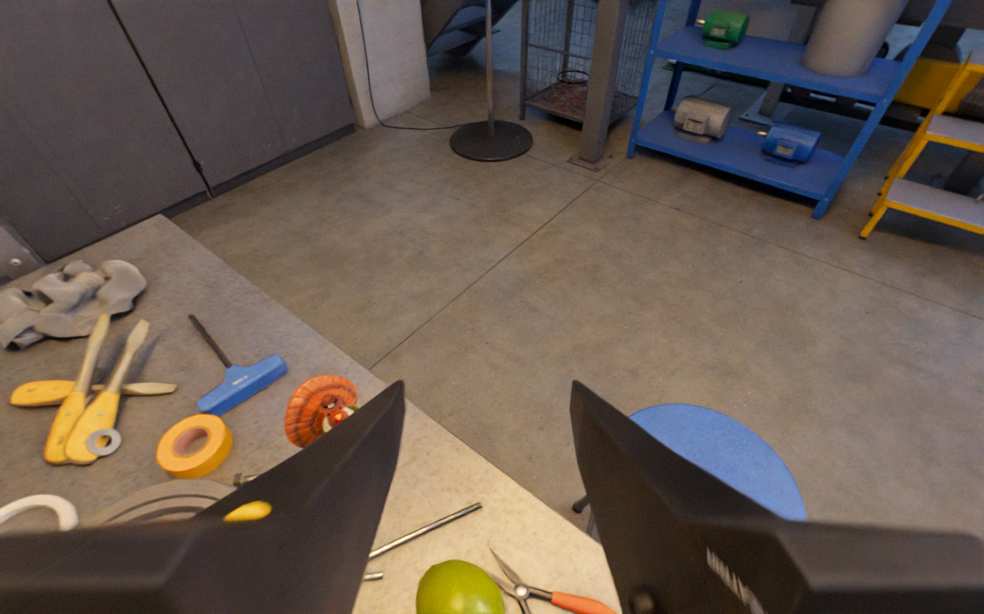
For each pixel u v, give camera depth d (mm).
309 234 2153
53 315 574
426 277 1932
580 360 1618
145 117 1978
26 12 1583
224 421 501
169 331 593
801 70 1936
